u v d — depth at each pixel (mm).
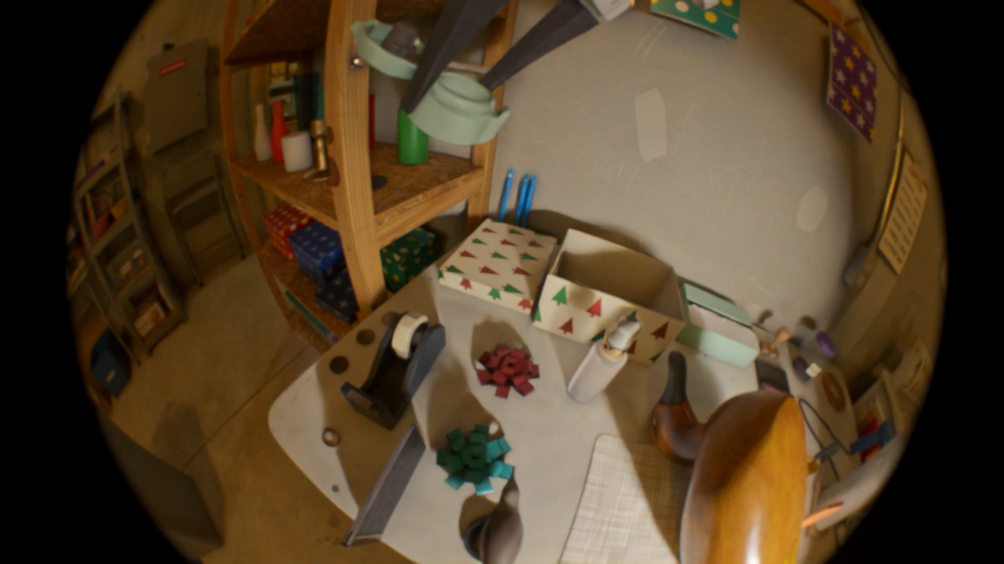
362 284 357
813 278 337
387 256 647
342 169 255
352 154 254
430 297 419
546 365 346
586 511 188
